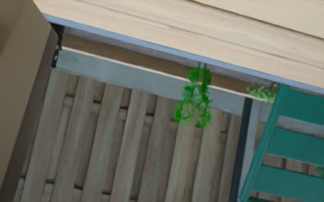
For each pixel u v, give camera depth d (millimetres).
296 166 5232
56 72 4699
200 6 505
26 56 66
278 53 606
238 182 4761
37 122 4621
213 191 4984
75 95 4716
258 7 477
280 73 698
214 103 5092
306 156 1213
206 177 4949
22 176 4518
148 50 2217
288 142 1200
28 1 74
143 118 4862
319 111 1195
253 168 1197
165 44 673
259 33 547
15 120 57
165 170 4883
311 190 1233
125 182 4726
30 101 61
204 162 4966
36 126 4613
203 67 2310
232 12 511
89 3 573
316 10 455
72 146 4641
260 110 5220
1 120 54
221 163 5049
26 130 58
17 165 53
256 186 1211
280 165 5222
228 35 577
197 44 641
